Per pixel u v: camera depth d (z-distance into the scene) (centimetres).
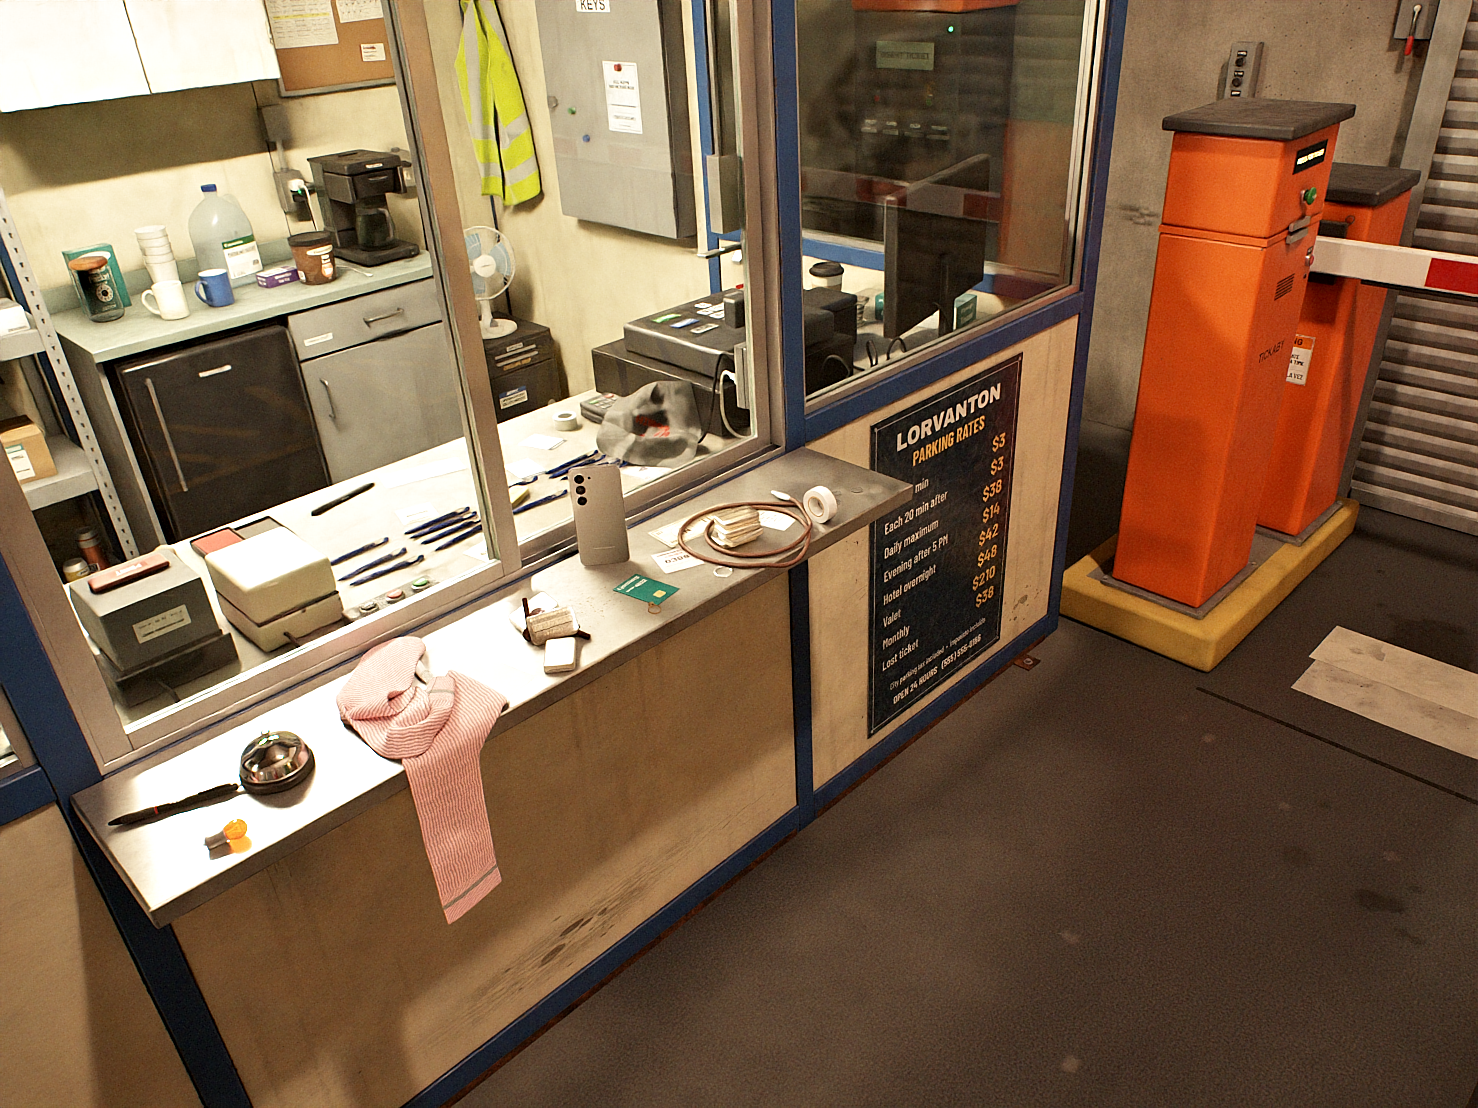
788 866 241.8
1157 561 300.3
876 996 211.6
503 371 411.3
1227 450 274.0
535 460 217.2
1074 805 254.1
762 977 216.7
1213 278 259.3
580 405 233.2
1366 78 330.0
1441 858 235.0
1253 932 220.5
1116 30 235.2
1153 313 273.3
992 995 210.6
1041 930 223.4
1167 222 261.9
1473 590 323.6
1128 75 379.4
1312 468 317.2
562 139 366.2
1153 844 242.4
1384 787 254.4
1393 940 217.2
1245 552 310.6
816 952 221.3
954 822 251.1
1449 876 230.6
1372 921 221.5
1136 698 287.2
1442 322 335.0
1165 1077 194.2
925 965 217.3
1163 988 210.1
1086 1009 206.9
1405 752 264.3
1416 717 275.2
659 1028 207.7
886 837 248.1
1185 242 260.7
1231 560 304.0
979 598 276.3
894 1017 207.4
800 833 250.4
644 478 207.5
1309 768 261.1
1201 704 283.7
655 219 348.7
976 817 252.2
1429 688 284.8
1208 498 282.3
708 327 229.9
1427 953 214.2
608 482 163.1
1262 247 249.0
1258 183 244.0
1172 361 274.6
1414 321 340.7
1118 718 280.4
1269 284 256.9
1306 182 252.5
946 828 249.6
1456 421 342.1
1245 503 296.5
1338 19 329.1
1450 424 343.3
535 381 421.5
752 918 229.7
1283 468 322.8
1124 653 304.6
